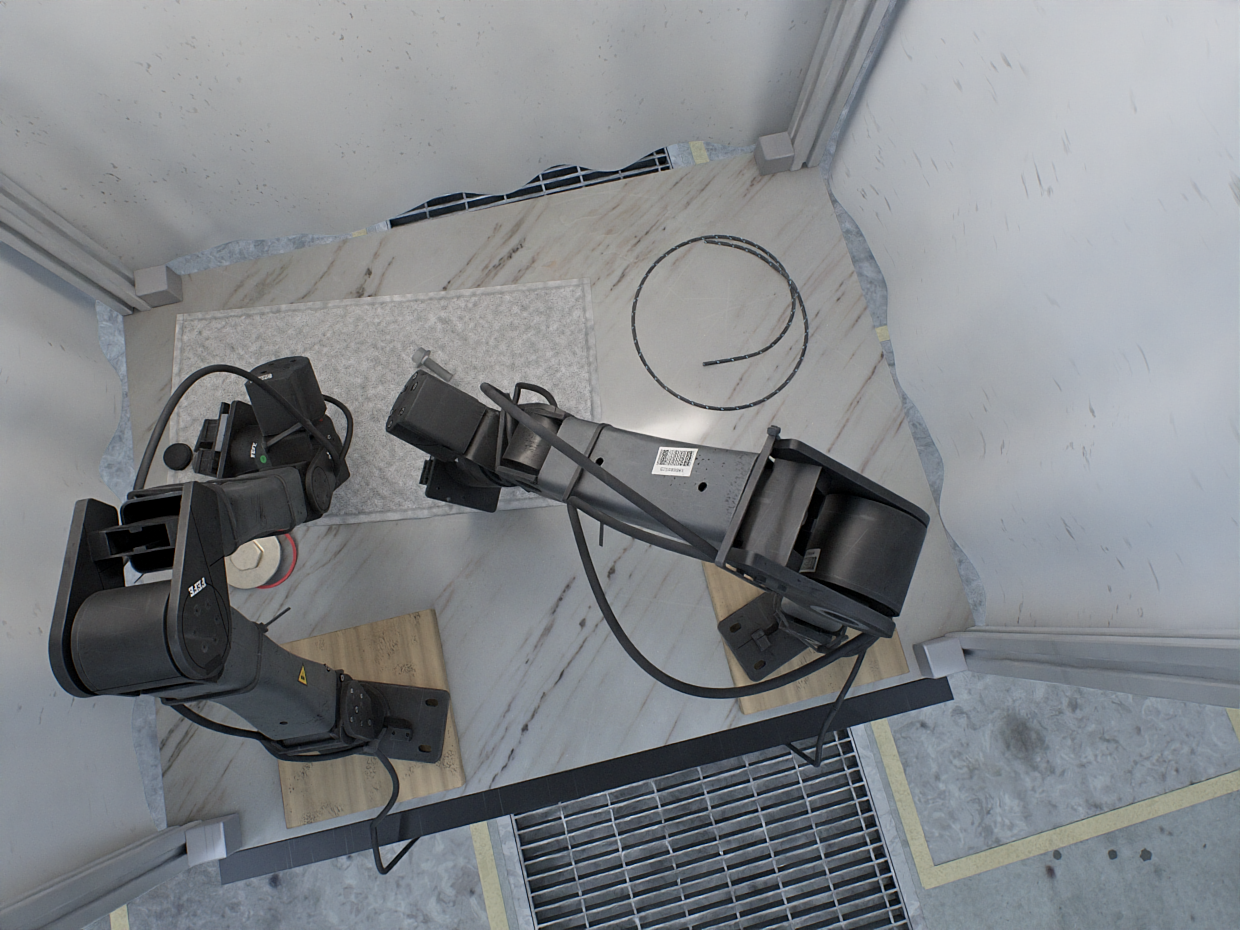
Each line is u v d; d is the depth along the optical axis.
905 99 0.749
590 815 1.560
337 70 0.710
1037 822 1.489
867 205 0.904
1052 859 1.473
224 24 0.623
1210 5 0.412
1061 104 0.552
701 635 0.825
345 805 0.766
